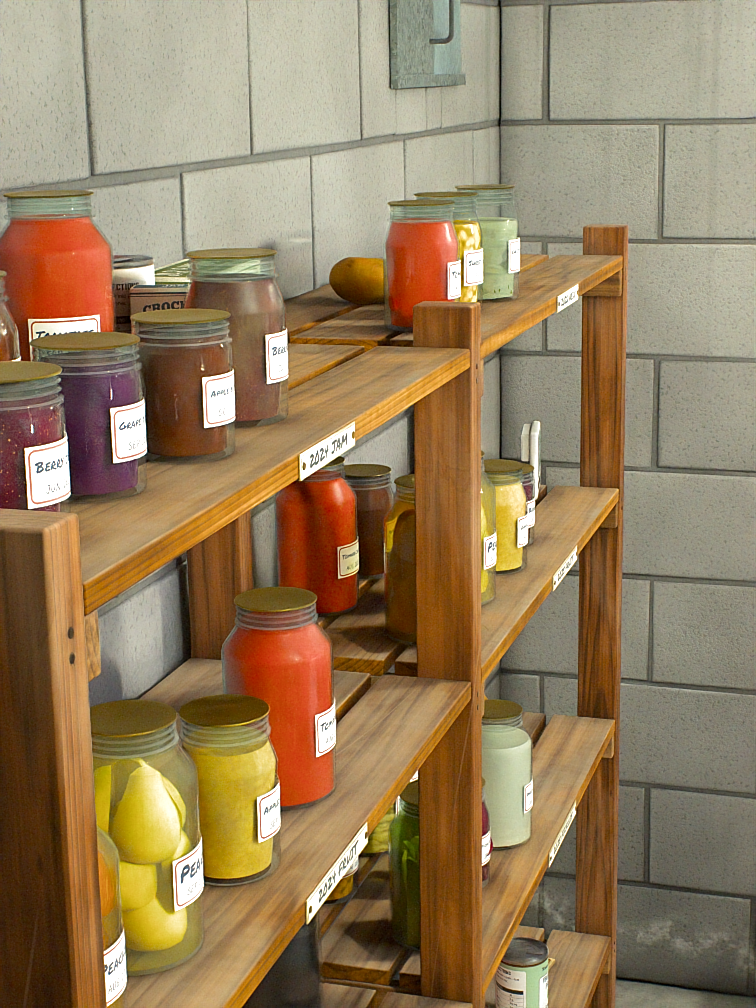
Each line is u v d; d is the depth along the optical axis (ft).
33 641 3.026
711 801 10.853
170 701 5.769
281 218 6.952
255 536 6.870
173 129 5.921
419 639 5.938
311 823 4.821
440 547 5.838
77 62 5.249
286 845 4.687
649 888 11.122
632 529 10.595
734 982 11.096
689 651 10.674
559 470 10.643
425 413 5.744
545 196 10.281
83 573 3.184
